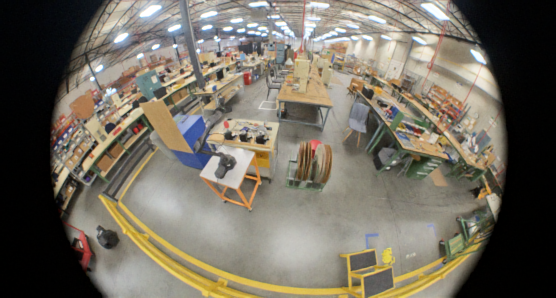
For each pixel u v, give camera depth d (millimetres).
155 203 1514
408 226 1279
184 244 1190
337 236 1378
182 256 1069
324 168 1498
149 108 1089
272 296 880
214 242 1288
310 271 1090
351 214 1580
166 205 1533
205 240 1287
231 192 1828
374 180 1974
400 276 787
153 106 1057
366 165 2227
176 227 1330
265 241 1361
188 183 1872
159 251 927
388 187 1846
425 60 4358
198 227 1395
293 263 1169
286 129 2963
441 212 1242
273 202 1747
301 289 937
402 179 1941
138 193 1563
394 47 7507
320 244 1323
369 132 3033
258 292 908
